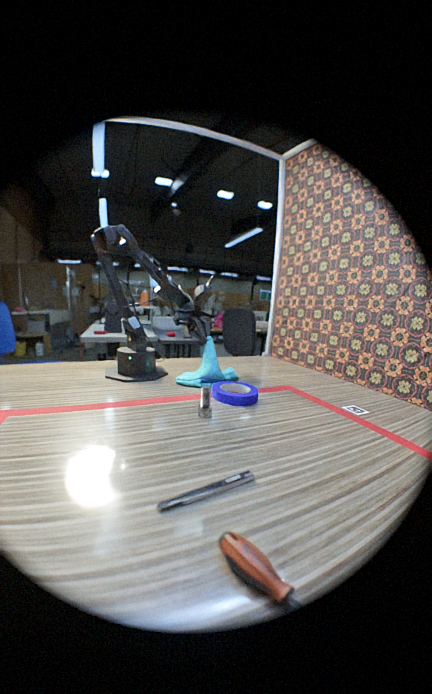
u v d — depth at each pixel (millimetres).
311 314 920
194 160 6735
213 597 157
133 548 198
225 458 343
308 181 843
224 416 482
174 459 336
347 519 228
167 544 205
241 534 217
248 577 161
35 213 9615
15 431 378
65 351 4884
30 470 288
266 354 1176
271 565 166
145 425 431
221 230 15732
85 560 181
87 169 8050
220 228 15672
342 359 797
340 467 320
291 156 897
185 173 7606
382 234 606
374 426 446
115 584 163
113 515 233
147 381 693
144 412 485
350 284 742
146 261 687
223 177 7739
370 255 659
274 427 442
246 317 1796
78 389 601
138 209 13683
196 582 170
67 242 12900
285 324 1068
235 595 158
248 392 561
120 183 9627
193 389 639
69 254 11398
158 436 395
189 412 494
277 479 299
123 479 289
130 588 161
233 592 161
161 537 212
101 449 350
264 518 237
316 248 862
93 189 10453
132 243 632
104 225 3391
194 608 148
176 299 785
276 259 1069
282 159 933
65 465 306
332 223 776
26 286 7078
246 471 304
